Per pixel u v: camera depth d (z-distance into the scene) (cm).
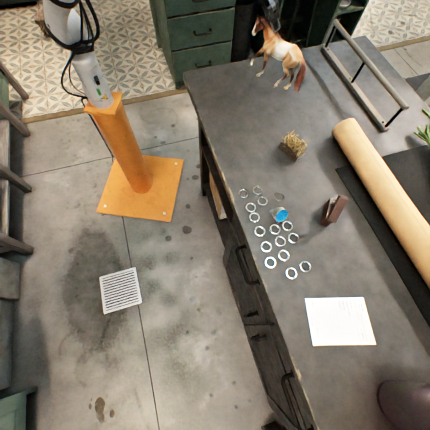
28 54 228.8
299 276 62.3
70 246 156.3
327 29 205.4
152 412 122.6
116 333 136.5
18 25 245.0
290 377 67.9
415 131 81.6
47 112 201.3
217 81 90.6
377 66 94.3
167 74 220.9
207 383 127.4
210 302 143.4
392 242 65.9
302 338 56.6
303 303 59.7
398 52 234.3
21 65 222.8
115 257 153.7
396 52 234.3
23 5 257.7
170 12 160.7
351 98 87.6
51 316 139.9
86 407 123.4
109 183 173.6
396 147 79.0
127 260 153.0
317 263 63.7
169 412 122.6
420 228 60.0
